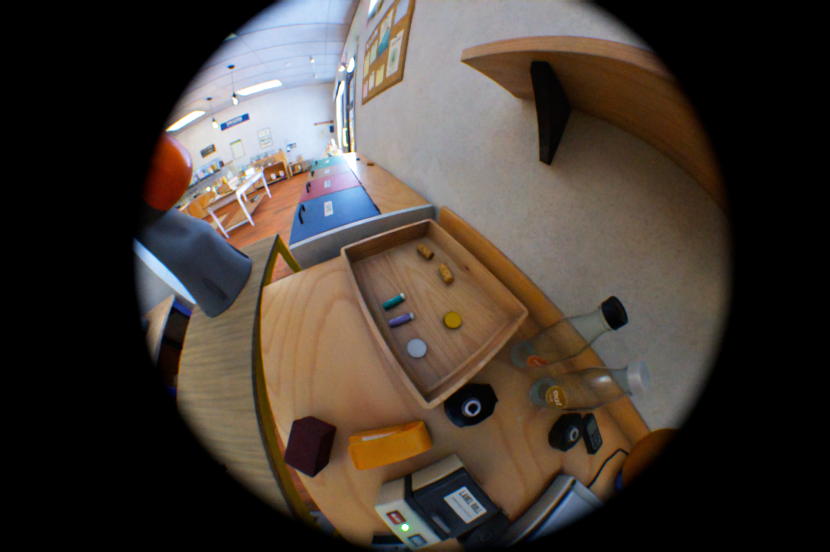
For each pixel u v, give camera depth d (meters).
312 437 0.068
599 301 0.170
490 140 0.254
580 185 0.156
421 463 0.094
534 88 0.079
